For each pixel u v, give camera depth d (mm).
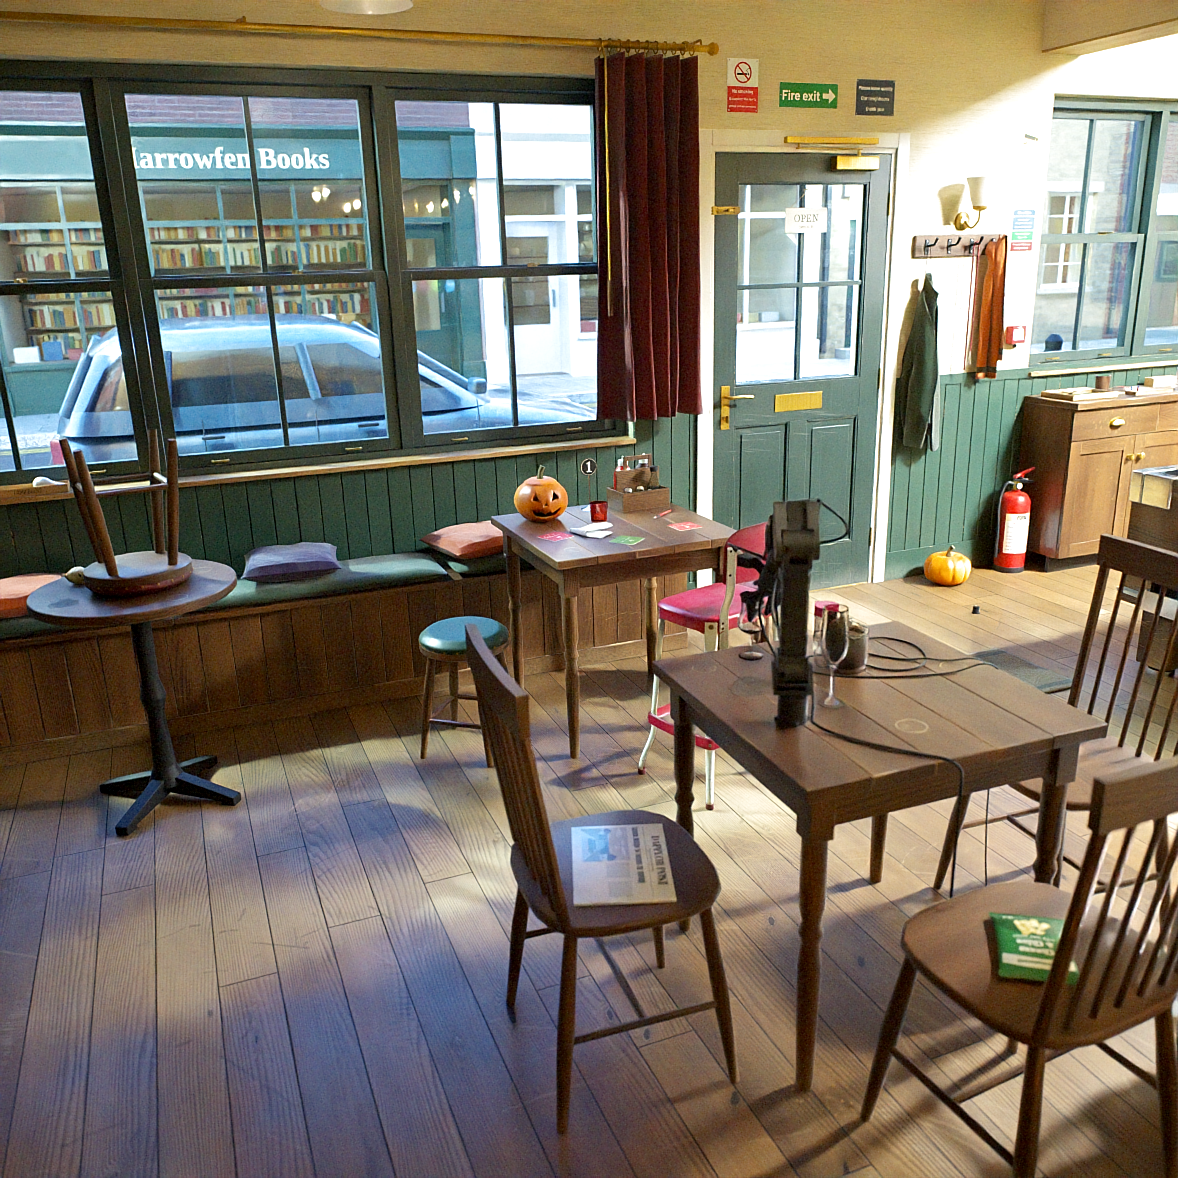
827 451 5148
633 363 4364
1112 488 5468
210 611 3823
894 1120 2084
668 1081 2200
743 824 3184
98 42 3564
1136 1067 1935
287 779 3543
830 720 2158
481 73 4108
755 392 4897
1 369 3818
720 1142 2044
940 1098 1887
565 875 2142
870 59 4646
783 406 4970
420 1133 2086
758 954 2591
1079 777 2476
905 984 1954
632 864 2164
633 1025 2084
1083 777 2475
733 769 3525
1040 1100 1701
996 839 3063
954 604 5091
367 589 4029
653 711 3427
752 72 4456
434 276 4299
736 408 4883
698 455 4857
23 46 3489
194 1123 2125
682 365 4582
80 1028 2401
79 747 3764
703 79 4389
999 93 4941
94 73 3655
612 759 3620
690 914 2027
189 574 3211
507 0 4015
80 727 3754
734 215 4612
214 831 3228
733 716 2189
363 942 2680
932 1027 2330
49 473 3967
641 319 4369
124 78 3698
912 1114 2097
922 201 4946
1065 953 1572
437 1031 2362
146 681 3295
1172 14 4324
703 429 4829
